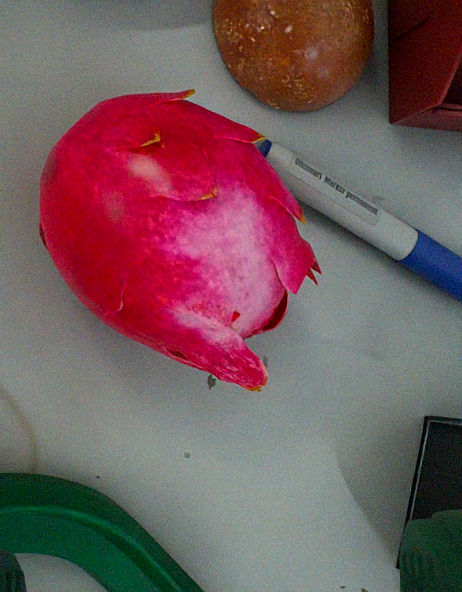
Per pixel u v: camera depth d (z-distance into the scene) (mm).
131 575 351
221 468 382
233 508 383
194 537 376
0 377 350
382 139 422
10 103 358
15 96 358
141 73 379
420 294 425
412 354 421
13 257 355
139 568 352
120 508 353
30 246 357
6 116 357
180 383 378
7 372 351
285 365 396
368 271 415
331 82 388
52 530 338
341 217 396
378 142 421
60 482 346
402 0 412
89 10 372
